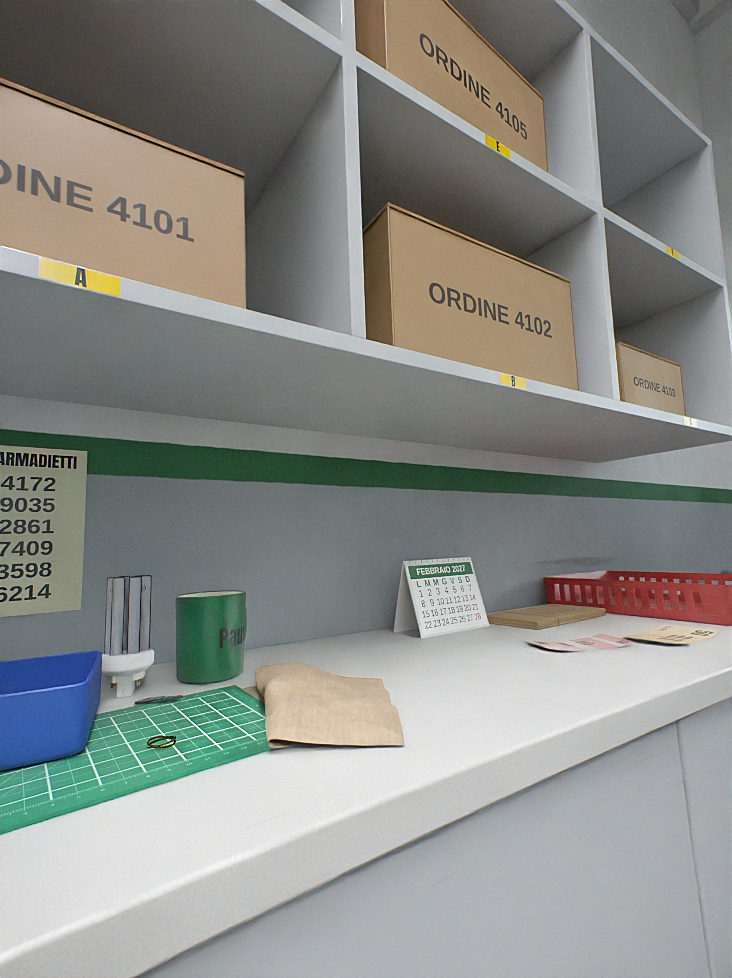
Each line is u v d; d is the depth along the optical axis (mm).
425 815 300
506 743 356
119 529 647
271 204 697
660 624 818
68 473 621
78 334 440
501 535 1056
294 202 631
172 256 444
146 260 432
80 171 414
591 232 813
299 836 256
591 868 407
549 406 727
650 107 1002
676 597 847
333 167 546
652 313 1173
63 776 325
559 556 1158
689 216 1127
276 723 365
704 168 1107
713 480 1663
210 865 233
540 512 1139
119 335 444
